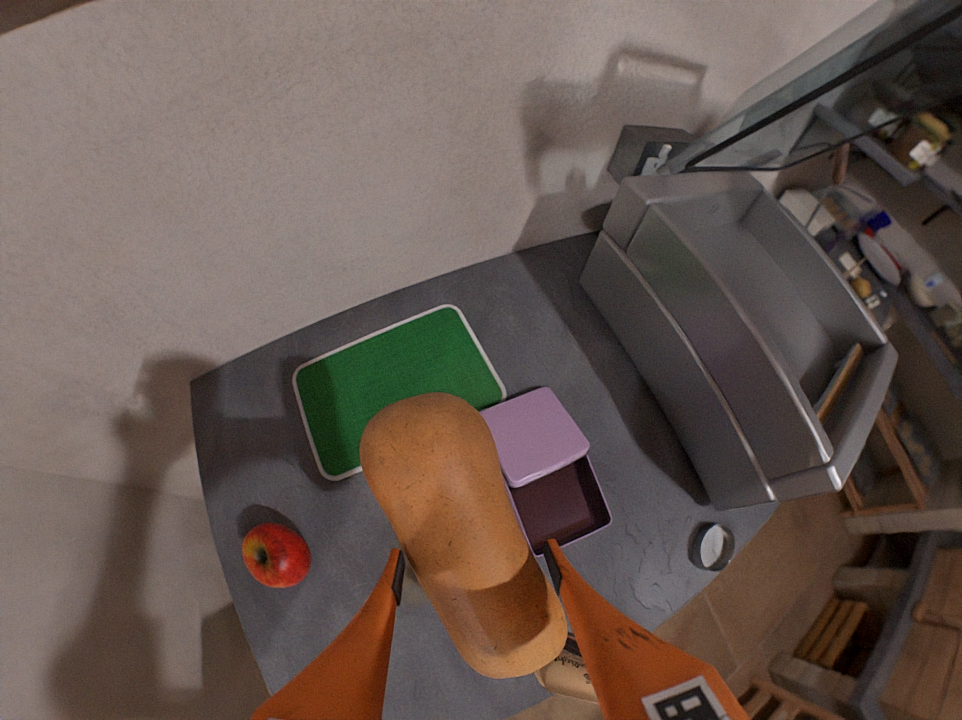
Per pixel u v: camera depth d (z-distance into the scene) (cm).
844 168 33.7
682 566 31.6
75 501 32.6
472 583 10.2
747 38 25.4
